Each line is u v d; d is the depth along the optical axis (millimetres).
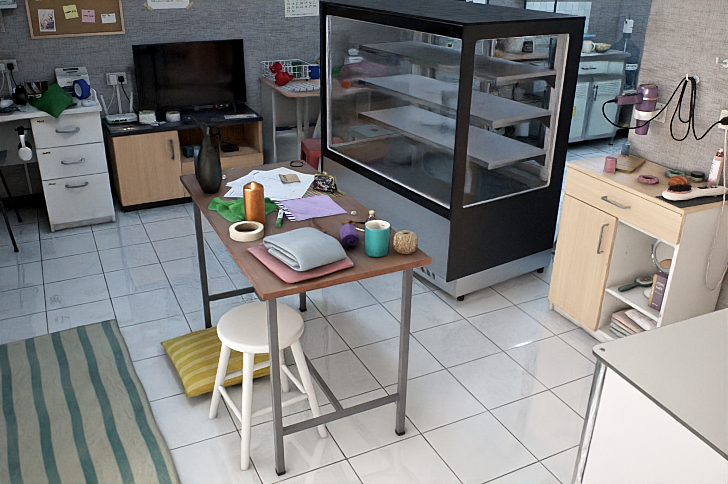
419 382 2647
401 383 2259
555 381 2663
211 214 2321
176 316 3080
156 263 3579
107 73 4205
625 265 2819
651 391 1207
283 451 2136
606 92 5550
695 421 1130
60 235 3895
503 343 2914
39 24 3922
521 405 2522
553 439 2348
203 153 2437
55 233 3920
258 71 4664
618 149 5731
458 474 2187
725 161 2581
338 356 2805
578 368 2747
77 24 4019
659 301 2625
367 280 3438
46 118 3650
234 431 2364
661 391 1208
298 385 2360
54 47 4020
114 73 4212
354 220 2268
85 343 2850
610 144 5838
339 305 3198
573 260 2946
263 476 2166
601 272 2800
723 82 2528
